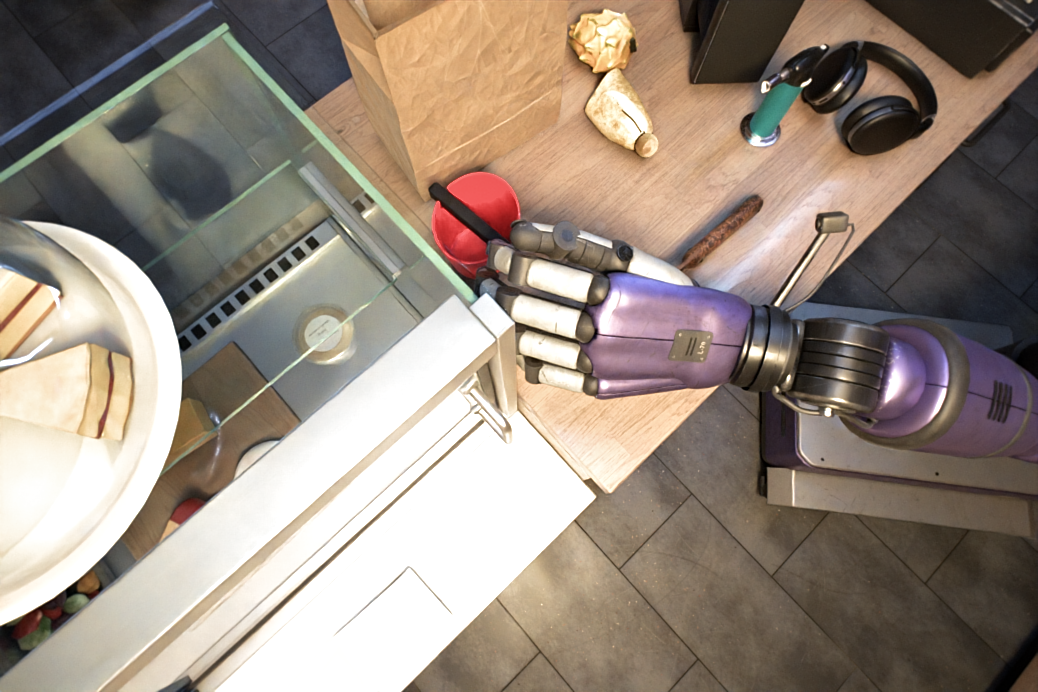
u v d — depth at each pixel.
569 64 0.893
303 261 0.980
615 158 0.848
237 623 0.665
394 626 0.775
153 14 2.057
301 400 0.927
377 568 0.807
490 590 0.799
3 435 0.397
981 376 0.551
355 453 0.422
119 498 0.386
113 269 0.430
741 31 0.766
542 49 0.694
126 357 0.404
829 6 0.923
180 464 0.884
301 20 2.050
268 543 0.408
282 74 1.988
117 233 1.825
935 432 0.549
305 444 0.424
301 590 0.803
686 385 0.589
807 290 0.792
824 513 1.594
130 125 1.932
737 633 1.513
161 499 0.870
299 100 1.959
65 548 0.377
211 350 0.950
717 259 0.804
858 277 1.784
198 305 0.992
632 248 0.560
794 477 1.453
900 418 0.572
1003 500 1.438
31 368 0.361
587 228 0.817
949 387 0.541
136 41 2.025
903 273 1.788
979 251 1.808
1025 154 1.902
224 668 0.777
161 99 1.960
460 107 0.696
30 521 0.382
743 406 1.675
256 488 0.415
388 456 0.903
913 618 1.522
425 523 0.823
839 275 1.786
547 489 0.836
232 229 1.828
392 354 0.442
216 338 0.955
